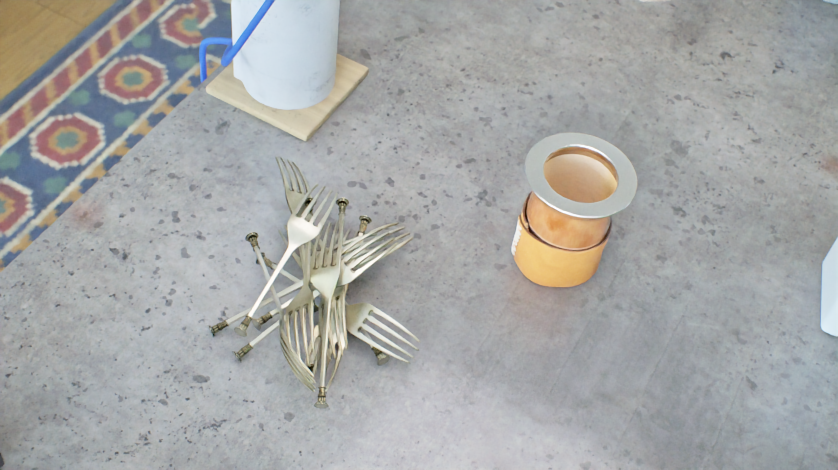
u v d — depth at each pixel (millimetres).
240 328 891
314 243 991
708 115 1152
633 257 1019
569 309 974
